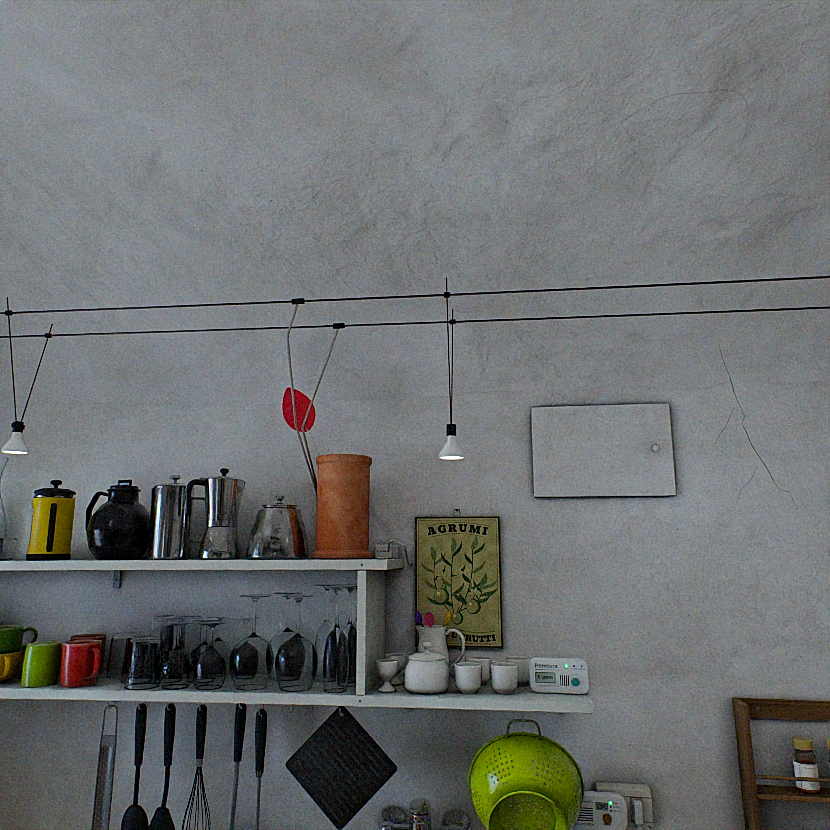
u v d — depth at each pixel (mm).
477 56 1237
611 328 1751
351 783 1550
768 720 1580
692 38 1181
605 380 1776
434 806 1643
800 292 1651
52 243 1717
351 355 1855
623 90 1265
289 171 1465
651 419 1733
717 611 1637
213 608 1807
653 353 1755
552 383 1793
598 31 1177
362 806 1538
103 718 1652
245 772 1714
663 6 1129
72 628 1847
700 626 1636
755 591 1634
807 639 1600
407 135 1396
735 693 1599
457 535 1746
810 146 1375
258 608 1790
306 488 1834
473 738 1659
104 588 1856
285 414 1743
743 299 1679
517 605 1704
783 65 1246
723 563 1655
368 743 1559
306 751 1574
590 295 1707
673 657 1631
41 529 1727
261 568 1562
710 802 1566
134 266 1737
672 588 1660
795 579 1627
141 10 1142
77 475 1930
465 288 1731
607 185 1463
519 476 1763
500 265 1677
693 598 1649
